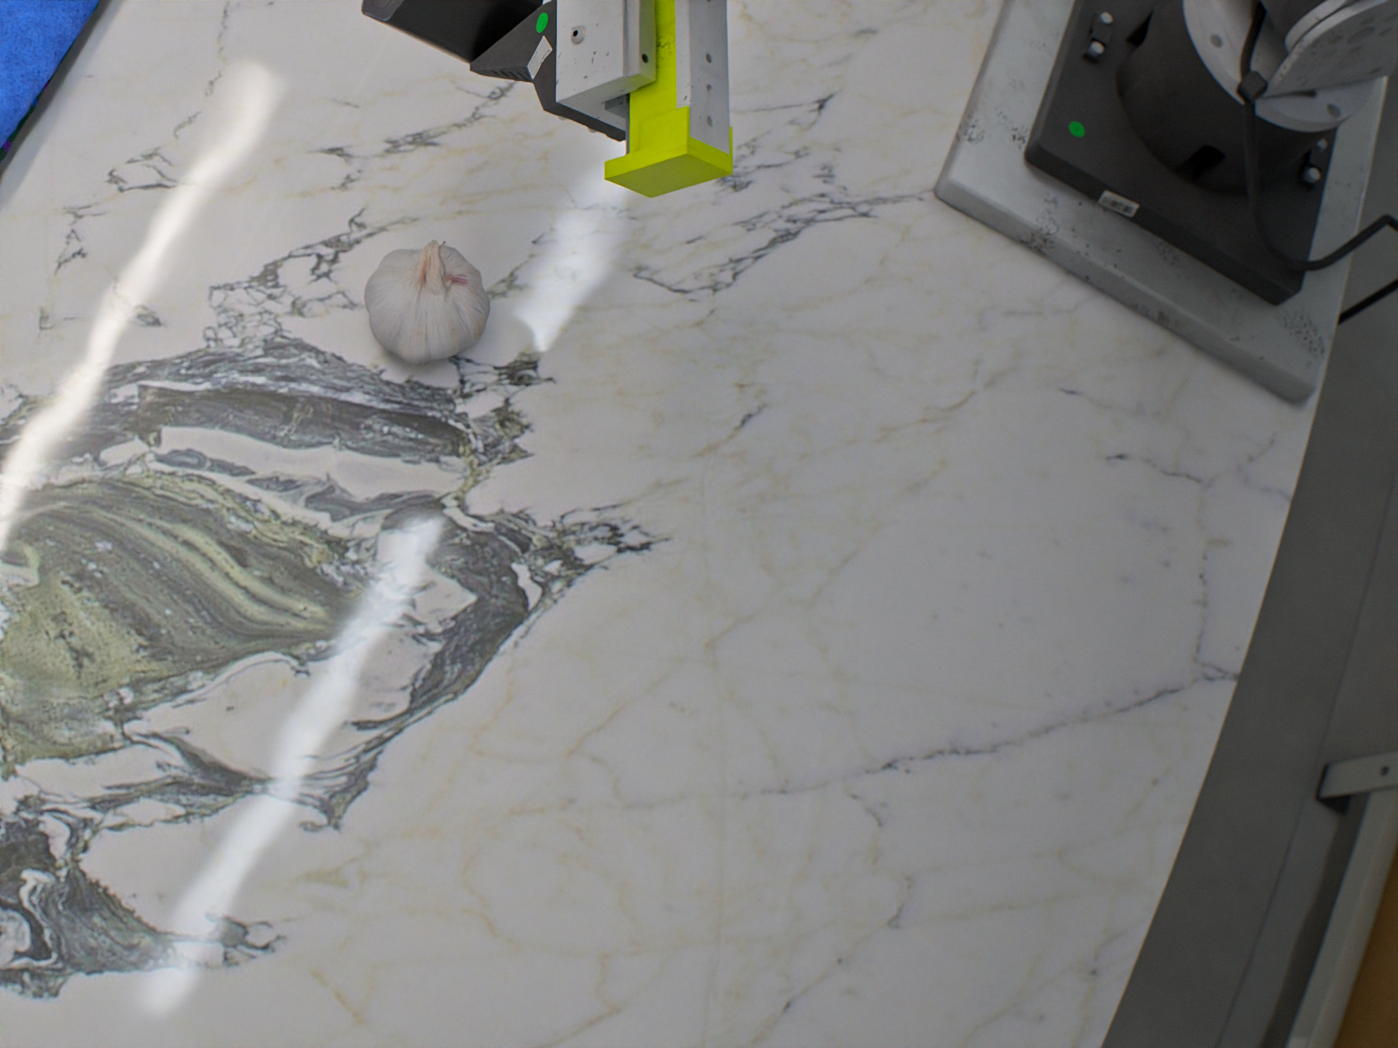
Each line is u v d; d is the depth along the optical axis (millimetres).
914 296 599
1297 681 1188
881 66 634
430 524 587
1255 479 559
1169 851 517
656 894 535
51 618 588
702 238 615
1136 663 542
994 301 595
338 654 574
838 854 532
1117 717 536
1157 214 567
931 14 641
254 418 607
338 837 552
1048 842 524
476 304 577
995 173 594
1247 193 566
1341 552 1219
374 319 586
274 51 660
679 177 412
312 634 577
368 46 657
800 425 586
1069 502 565
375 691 568
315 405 606
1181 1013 1111
